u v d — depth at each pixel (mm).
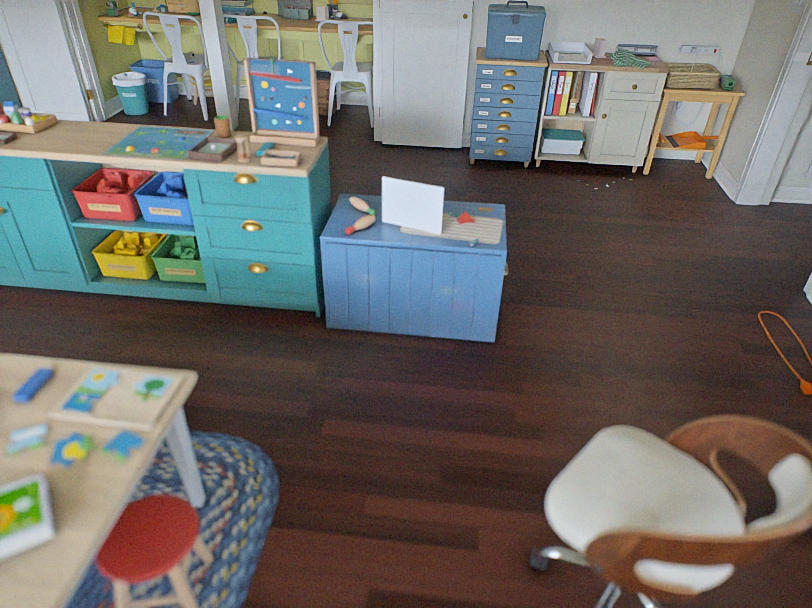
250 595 1799
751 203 4071
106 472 1483
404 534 1974
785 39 3670
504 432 2348
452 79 4528
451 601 1795
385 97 4650
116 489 1443
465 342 2803
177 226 2790
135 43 5636
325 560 1894
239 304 3011
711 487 1571
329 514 2030
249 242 2728
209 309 2978
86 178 2887
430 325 2794
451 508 2059
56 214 2755
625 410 2460
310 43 5496
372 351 2736
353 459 2224
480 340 2809
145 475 2146
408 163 4573
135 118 5276
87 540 1332
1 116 2751
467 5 4227
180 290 2947
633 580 1386
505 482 2152
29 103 5037
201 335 2808
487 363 2683
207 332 2827
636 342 2828
